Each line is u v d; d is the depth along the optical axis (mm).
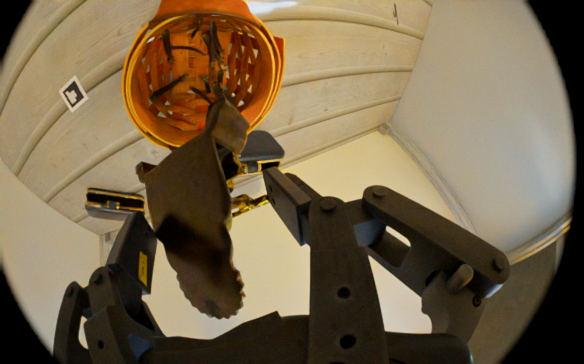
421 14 268
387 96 530
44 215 136
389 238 55
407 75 481
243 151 314
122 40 131
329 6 224
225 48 223
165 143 191
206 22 160
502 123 196
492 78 181
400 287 335
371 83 441
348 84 409
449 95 368
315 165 595
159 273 370
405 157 610
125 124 227
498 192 245
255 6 191
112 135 222
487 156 281
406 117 595
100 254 330
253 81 230
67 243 199
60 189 184
